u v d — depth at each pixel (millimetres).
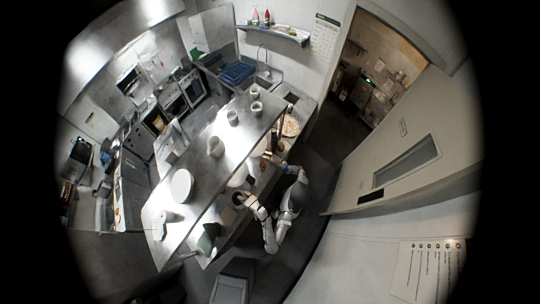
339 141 2249
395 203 490
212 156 592
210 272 1139
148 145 1659
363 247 591
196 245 673
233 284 688
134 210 806
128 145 1187
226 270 855
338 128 2414
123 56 761
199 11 1588
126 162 1005
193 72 2011
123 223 548
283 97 1470
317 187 1814
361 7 445
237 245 1388
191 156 585
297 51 1173
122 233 456
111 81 712
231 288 650
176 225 404
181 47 1796
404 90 1375
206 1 1305
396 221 412
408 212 344
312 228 1516
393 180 470
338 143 2225
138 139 1382
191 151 600
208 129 674
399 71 1249
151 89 1610
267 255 1343
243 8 1130
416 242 208
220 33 1283
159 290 669
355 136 2338
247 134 660
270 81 1637
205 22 1001
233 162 582
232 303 533
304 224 1551
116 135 1094
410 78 1135
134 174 1136
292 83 1558
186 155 586
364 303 280
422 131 304
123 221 558
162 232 356
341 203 1102
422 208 252
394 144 572
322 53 981
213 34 1205
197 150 605
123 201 678
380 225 544
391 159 560
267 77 1689
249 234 1477
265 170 1005
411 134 400
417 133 345
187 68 1914
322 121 2480
